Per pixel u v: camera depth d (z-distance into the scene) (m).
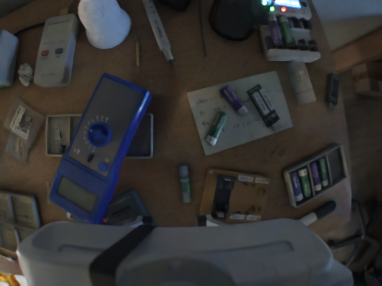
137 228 0.136
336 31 0.693
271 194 0.310
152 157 0.295
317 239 0.108
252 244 0.115
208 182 0.292
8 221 0.264
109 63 0.291
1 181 0.271
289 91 0.313
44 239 0.098
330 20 0.595
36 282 0.069
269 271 0.085
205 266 0.085
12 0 0.257
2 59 0.231
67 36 0.261
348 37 0.753
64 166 0.234
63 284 0.071
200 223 0.180
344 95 1.148
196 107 0.299
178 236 0.130
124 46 0.293
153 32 0.296
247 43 0.308
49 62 0.259
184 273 0.084
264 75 0.308
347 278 0.077
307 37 0.306
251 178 0.297
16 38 0.257
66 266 0.072
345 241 1.042
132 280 0.082
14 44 0.254
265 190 0.299
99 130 0.234
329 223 0.320
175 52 0.299
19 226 0.258
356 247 1.052
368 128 1.168
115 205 0.269
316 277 0.081
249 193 0.297
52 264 0.071
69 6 0.284
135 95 0.245
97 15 0.218
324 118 0.319
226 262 0.101
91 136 0.237
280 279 0.080
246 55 0.308
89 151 0.238
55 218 0.281
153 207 0.295
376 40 0.644
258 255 0.105
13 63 0.262
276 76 0.310
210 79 0.303
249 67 0.308
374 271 0.726
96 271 0.071
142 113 0.261
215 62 0.304
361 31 0.669
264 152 0.309
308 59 0.299
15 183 0.274
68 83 0.282
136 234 0.122
